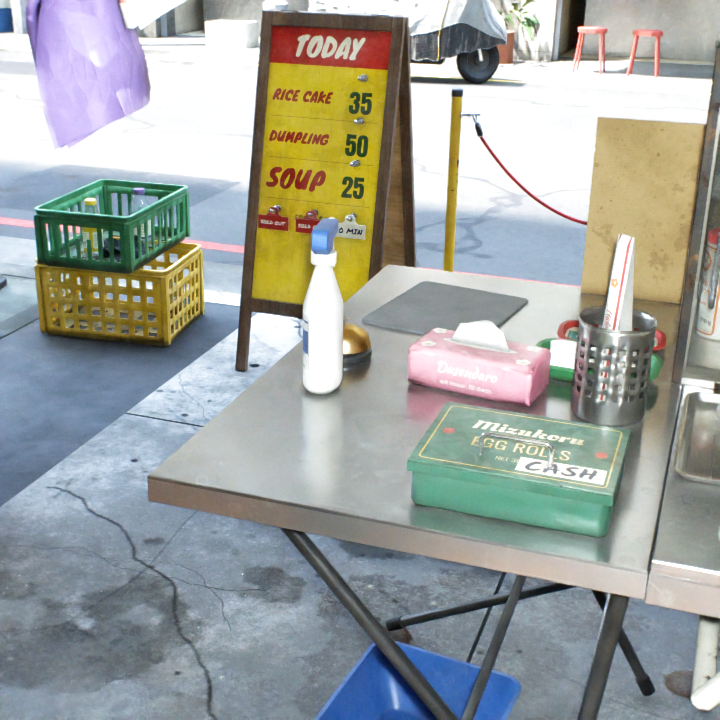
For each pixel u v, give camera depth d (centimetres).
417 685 143.9
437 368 155.5
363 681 203.8
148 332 383.9
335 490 128.9
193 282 402.3
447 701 205.7
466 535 120.0
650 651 228.4
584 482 119.1
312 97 345.4
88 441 314.1
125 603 240.5
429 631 233.3
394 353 170.3
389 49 335.8
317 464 135.0
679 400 155.7
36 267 383.6
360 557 259.8
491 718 201.9
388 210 375.7
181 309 393.5
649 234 192.7
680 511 126.0
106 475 295.2
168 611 238.0
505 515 122.3
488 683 202.5
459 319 184.1
